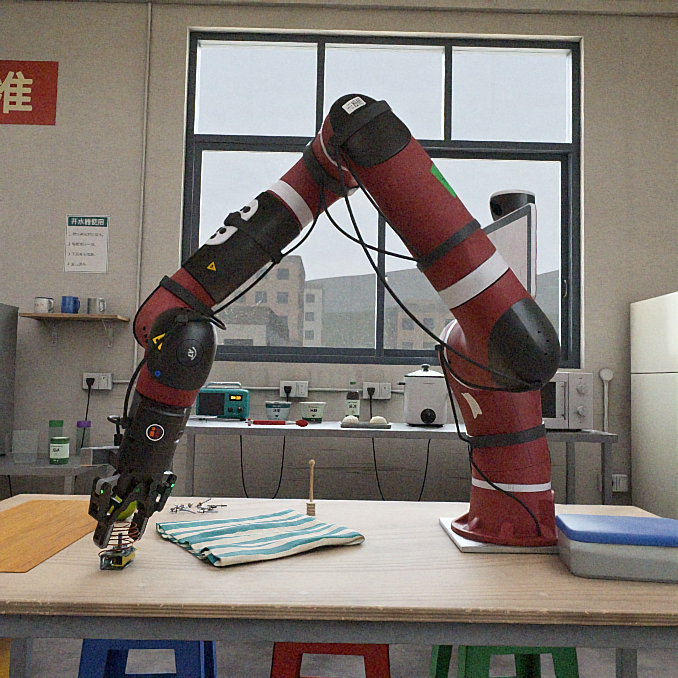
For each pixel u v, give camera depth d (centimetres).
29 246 353.4
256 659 235.9
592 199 357.9
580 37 365.1
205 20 362.3
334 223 95.3
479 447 113.5
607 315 353.9
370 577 90.8
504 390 96.9
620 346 352.9
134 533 96.6
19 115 357.5
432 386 308.2
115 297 352.0
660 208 358.0
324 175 102.3
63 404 348.2
